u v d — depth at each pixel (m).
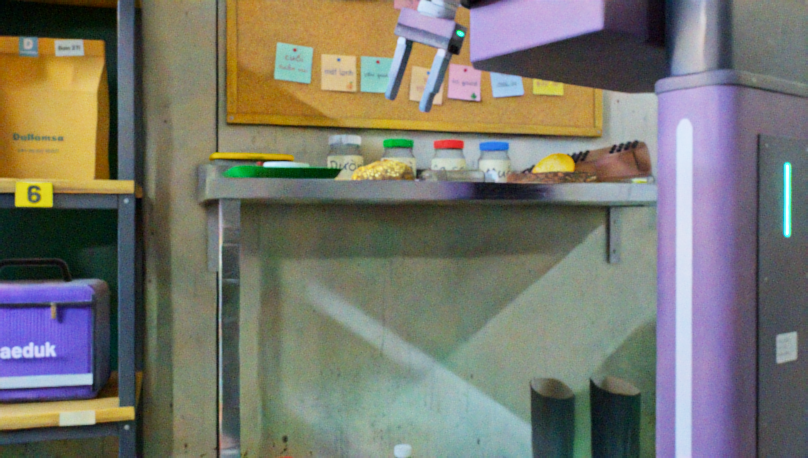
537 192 1.233
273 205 1.581
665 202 0.864
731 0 0.833
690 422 0.838
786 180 0.875
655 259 1.861
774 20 0.888
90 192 1.166
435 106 1.674
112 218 1.461
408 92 1.655
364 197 1.146
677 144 0.850
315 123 1.589
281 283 1.587
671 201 0.857
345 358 1.629
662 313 0.869
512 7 0.936
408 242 1.670
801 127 0.900
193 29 1.530
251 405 1.570
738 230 0.819
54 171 1.224
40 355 1.196
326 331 1.617
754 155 0.836
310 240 1.605
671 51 0.872
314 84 1.593
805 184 0.902
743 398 0.826
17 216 1.411
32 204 1.139
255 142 1.569
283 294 1.589
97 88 1.301
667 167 0.862
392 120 1.639
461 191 1.193
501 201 1.318
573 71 1.064
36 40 1.262
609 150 1.499
